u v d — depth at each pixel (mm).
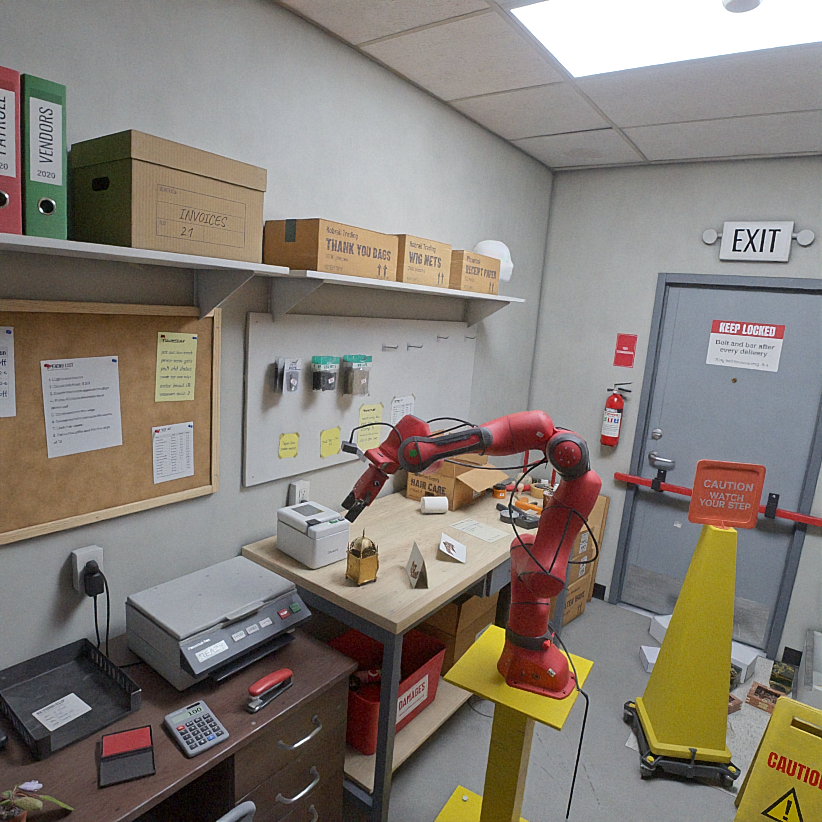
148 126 1470
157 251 1252
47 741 1165
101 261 1436
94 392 1465
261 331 1874
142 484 1622
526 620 1521
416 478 2562
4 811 981
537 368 3720
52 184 1068
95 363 1454
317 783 1588
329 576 1802
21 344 1306
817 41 1640
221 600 1568
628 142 2807
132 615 1527
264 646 1577
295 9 1750
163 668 1453
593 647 3064
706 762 2145
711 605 2096
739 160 2901
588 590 3556
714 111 2294
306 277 1724
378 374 2413
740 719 2533
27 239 1038
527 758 1656
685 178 3068
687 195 3072
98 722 1286
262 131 1759
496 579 2084
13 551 1377
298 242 1727
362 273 1863
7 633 1393
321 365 2022
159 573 1730
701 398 3185
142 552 1672
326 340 2126
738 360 3051
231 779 1324
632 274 3296
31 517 1388
